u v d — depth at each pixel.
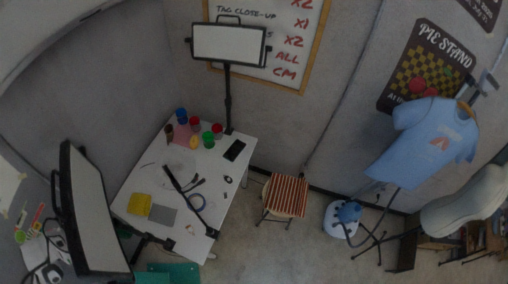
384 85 0.744
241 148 1.141
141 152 1.106
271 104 1.133
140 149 1.089
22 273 0.225
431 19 0.400
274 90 1.044
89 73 0.575
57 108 0.469
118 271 0.259
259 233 1.510
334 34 0.678
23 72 0.272
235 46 0.727
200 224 0.872
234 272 1.299
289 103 1.077
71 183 0.264
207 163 1.079
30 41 0.226
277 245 1.450
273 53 0.857
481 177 0.384
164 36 0.939
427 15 0.400
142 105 0.990
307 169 1.449
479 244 0.738
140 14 0.698
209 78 1.141
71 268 0.565
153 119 1.135
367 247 1.404
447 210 0.590
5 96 0.221
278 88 1.000
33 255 0.202
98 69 0.613
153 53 0.916
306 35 0.725
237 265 1.337
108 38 0.594
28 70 0.290
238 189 1.745
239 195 1.710
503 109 0.332
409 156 0.719
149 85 0.990
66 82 0.477
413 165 0.748
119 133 0.872
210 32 0.701
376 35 0.594
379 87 0.766
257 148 1.545
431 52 0.498
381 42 0.605
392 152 0.770
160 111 1.181
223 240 1.458
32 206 0.379
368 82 0.776
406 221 1.495
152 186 0.968
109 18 0.547
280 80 0.966
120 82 0.770
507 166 0.243
